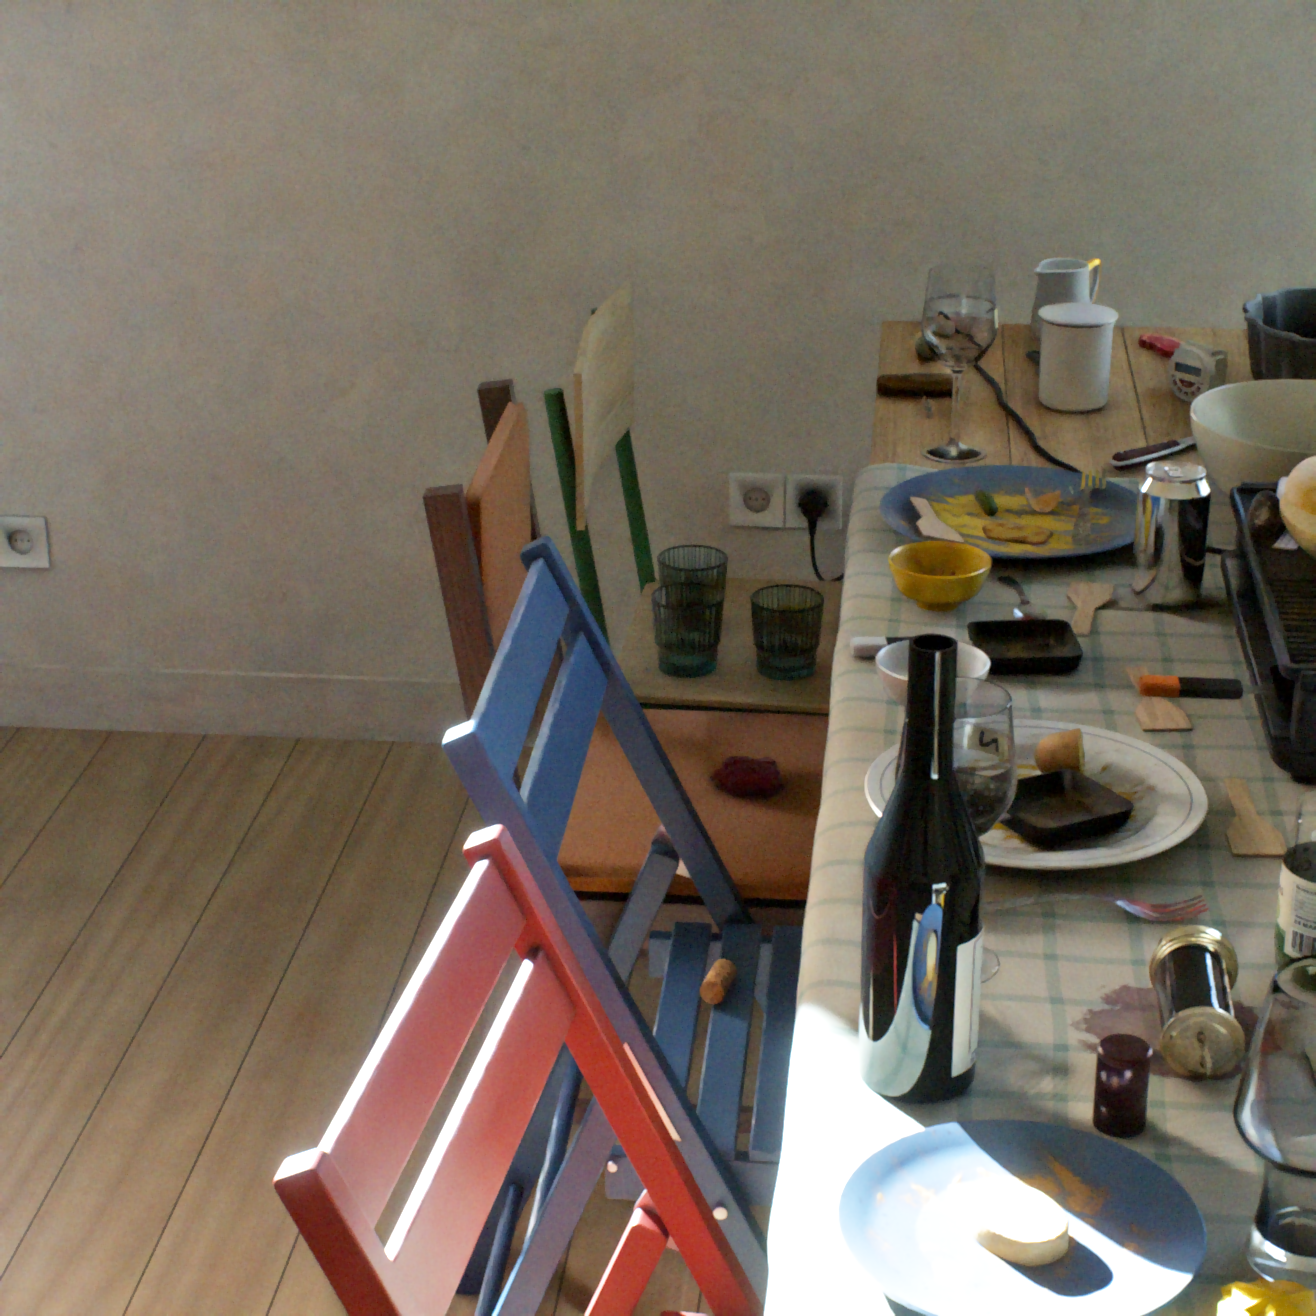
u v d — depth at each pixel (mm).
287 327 3704
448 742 1974
